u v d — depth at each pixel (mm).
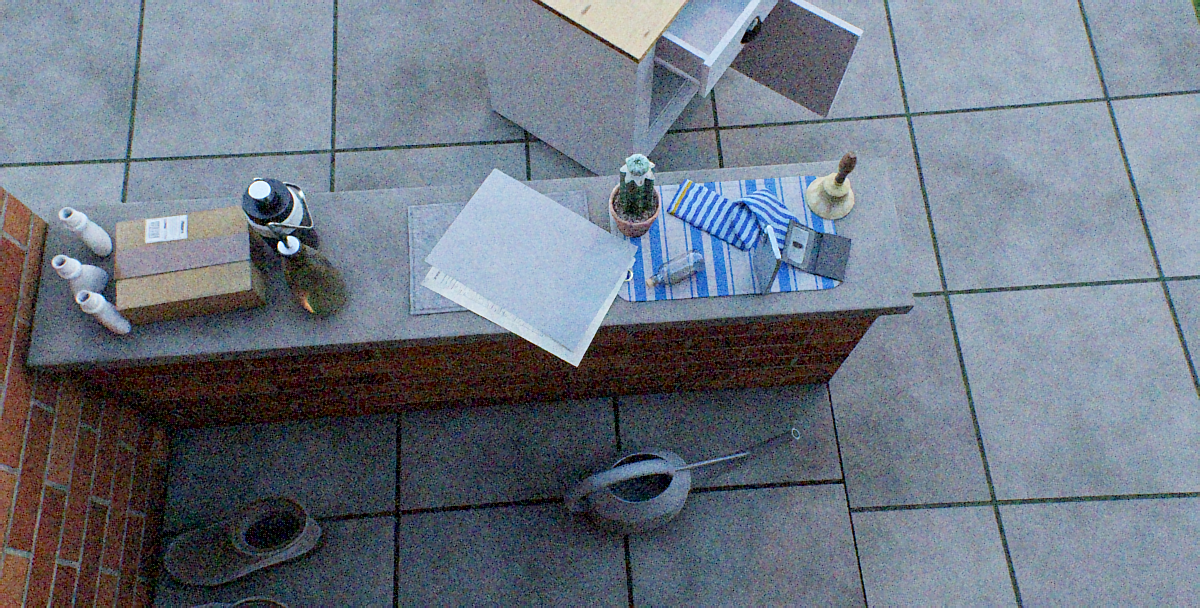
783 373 2116
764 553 2076
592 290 1684
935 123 2459
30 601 1637
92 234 1662
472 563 2067
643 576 2058
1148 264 2320
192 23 2560
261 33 2551
